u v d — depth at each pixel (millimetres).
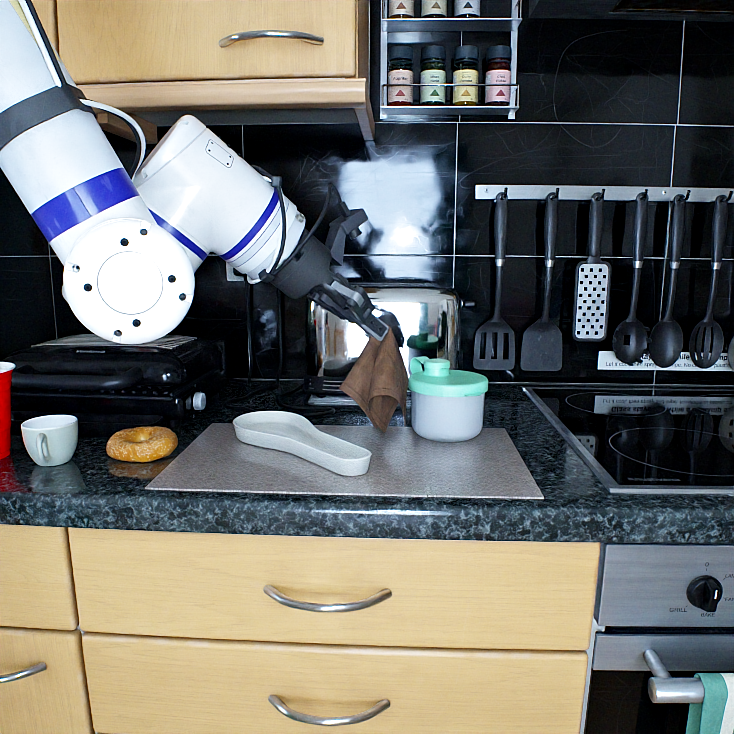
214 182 624
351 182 1158
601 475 715
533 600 677
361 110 880
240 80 853
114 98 836
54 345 948
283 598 665
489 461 770
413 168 1147
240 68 831
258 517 652
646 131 1112
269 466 750
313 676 711
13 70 446
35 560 700
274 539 678
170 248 484
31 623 718
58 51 848
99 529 688
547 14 1063
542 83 1105
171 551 688
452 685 704
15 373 850
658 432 882
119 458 765
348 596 687
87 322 476
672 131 1109
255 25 819
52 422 785
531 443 847
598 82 1099
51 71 454
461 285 1185
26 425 757
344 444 774
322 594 689
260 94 826
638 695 695
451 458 781
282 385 1194
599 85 1100
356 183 1158
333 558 679
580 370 1206
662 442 836
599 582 679
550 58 1096
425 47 1061
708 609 643
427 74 1066
